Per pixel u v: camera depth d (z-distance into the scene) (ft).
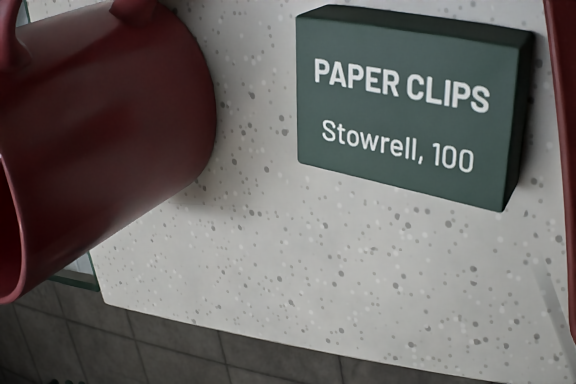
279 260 0.839
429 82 0.558
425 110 0.570
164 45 0.735
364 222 0.742
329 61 0.607
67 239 0.631
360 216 0.742
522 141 0.594
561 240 0.614
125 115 0.666
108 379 7.290
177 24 0.768
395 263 0.739
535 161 0.601
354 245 0.762
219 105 0.799
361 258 0.764
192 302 0.972
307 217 0.786
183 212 0.908
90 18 0.701
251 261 0.868
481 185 0.566
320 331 0.845
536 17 0.549
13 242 0.758
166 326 6.201
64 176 0.599
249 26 0.730
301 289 0.836
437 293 0.721
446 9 0.596
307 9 0.680
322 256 0.796
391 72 0.575
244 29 0.735
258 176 0.806
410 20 0.583
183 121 0.746
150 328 6.372
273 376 5.588
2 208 0.780
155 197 0.763
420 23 0.571
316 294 0.825
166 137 0.724
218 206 0.865
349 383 5.104
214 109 0.795
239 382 5.890
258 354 5.587
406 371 4.728
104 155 0.643
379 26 0.566
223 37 0.756
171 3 0.781
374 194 0.721
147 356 6.604
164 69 0.722
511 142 0.538
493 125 0.539
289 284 0.845
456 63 0.537
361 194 0.730
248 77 0.758
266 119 0.766
